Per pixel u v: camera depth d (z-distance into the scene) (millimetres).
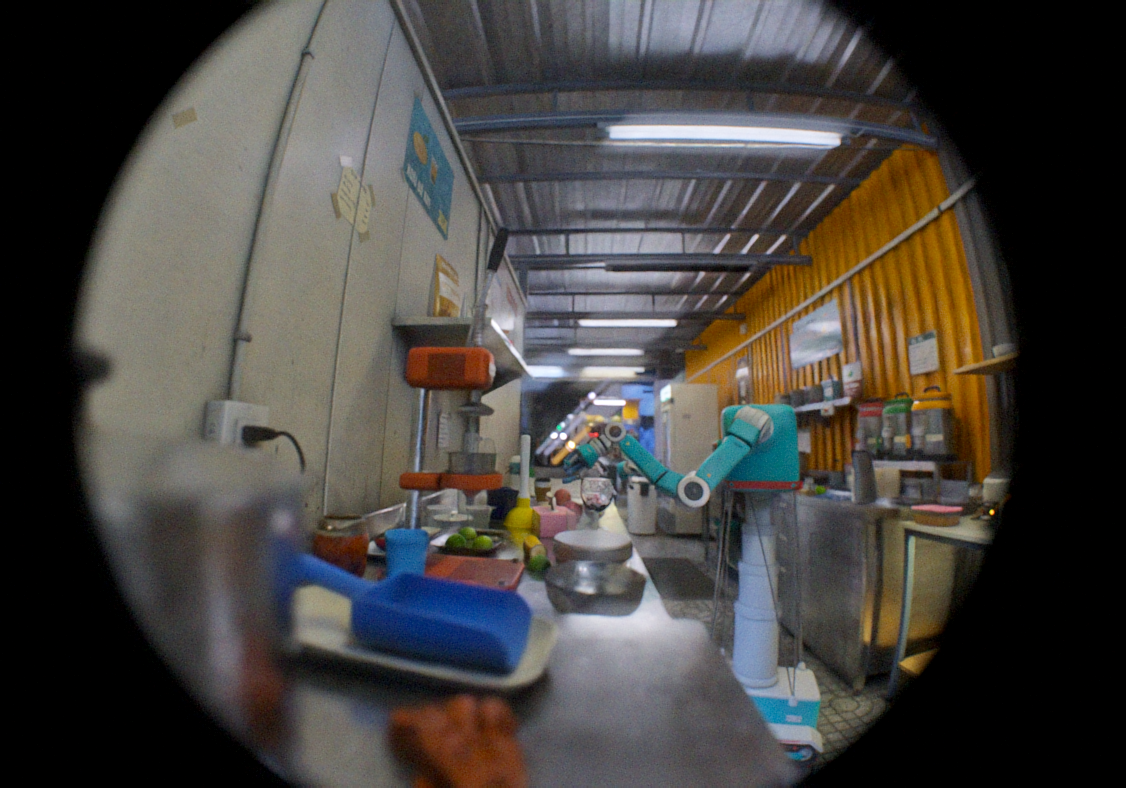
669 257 3348
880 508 1595
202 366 511
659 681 292
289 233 676
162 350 449
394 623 297
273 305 647
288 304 684
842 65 1654
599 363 8076
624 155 2534
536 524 1099
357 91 848
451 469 713
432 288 1129
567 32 1685
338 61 763
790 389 3630
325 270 786
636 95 2022
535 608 586
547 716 249
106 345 371
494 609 360
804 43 1578
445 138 1433
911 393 2118
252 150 571
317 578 347
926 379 2003
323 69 718
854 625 1581
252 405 561
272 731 108
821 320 3088
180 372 476
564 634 376
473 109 2182
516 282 2879
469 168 1680
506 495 1279
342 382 857
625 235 3611
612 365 7945
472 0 1518
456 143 1515
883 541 1590
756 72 1819
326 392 801
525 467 1244
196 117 456
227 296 550
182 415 479
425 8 1557
